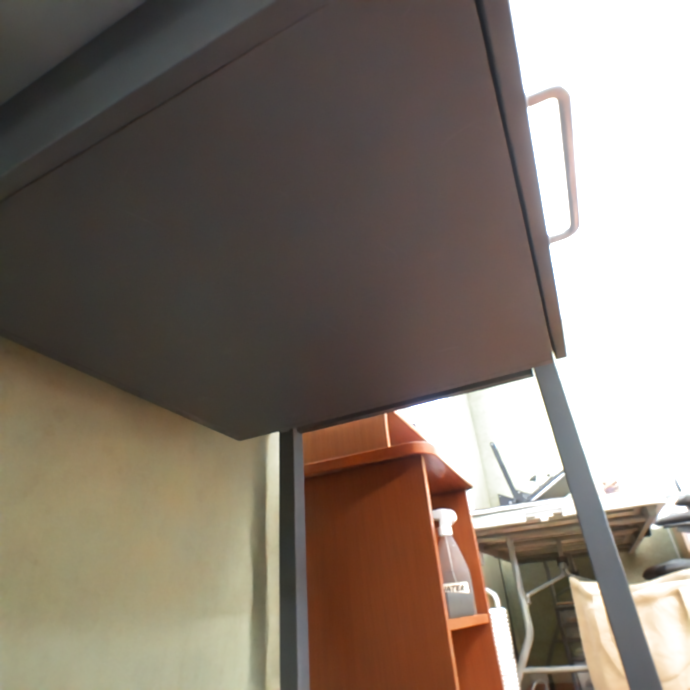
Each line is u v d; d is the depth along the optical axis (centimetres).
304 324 50.3
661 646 117.6
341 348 55.2
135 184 33.3
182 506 75.9
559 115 37.7
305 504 103.9
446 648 80.0
